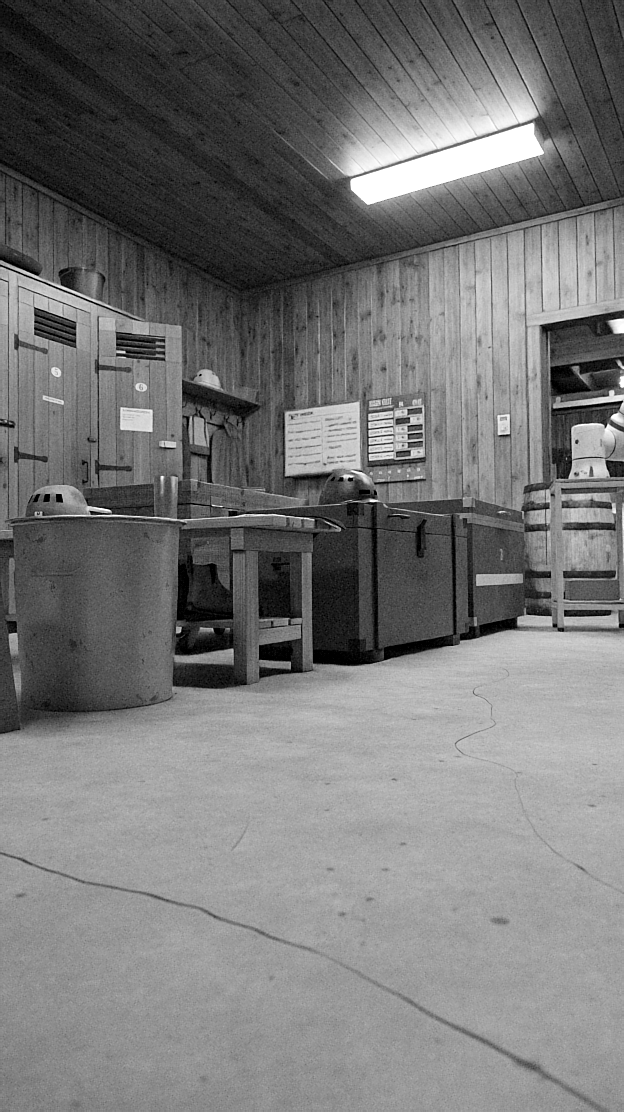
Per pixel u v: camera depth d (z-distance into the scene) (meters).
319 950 0.587
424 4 3.534
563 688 1.894
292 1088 0.430
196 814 0.925
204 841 0.830
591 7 3.564
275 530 2.146
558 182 5.161
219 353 6.791
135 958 0.578
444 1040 0.472
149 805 0.963
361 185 5.021
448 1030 0.483
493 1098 0.420
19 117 4.369
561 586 3.689
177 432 4.907
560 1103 0.415
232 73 4.005
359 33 3.720
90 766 1.164
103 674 1.645
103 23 3.633
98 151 4.726
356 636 2.401
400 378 6.240
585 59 3.926
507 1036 0.476
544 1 3.523
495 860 0.767
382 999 0.518
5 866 0.765
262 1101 0.419
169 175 5.018
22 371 4.248
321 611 2.475
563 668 2.286
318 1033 0.481
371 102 4.265
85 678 1.637
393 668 2.330
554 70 4.008
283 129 4.513
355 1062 0.452
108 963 0.571
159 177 5.043
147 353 5.265
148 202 5.377
